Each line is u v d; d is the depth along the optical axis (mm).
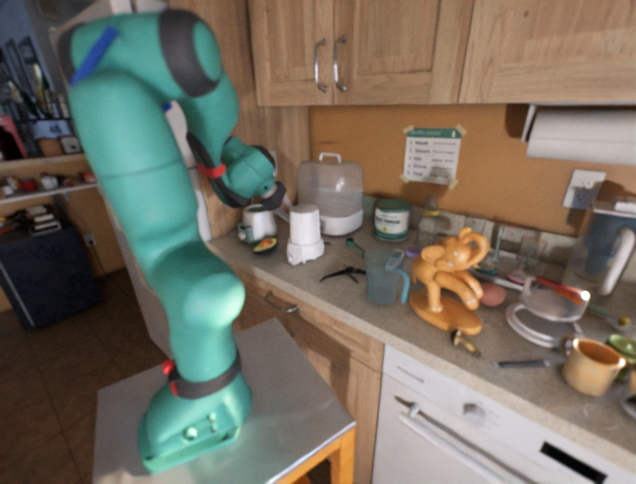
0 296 2178
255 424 595
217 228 1173
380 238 1135
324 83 930
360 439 967
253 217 1078
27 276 1891
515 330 678
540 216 947
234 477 511
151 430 531
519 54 614
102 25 363
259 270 958
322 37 883
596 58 544
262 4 986
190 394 529
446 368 608
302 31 921
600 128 617
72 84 367
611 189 819
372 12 769
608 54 536
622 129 597
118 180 358
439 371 622
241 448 554
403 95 787
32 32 2701
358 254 1032
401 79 777
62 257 2006
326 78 920
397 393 763
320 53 905
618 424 481
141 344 1883
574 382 538
